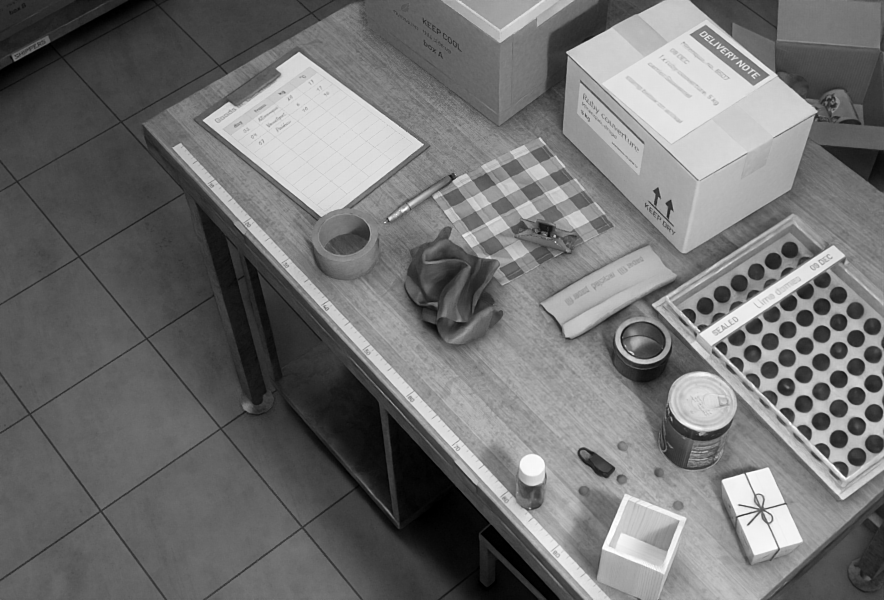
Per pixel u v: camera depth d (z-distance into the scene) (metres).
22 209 3.195
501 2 1.974
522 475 1.670
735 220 1.977
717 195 1.878
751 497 1.680
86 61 3.474
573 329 1.868
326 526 2.702
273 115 2.134
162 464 2.792
